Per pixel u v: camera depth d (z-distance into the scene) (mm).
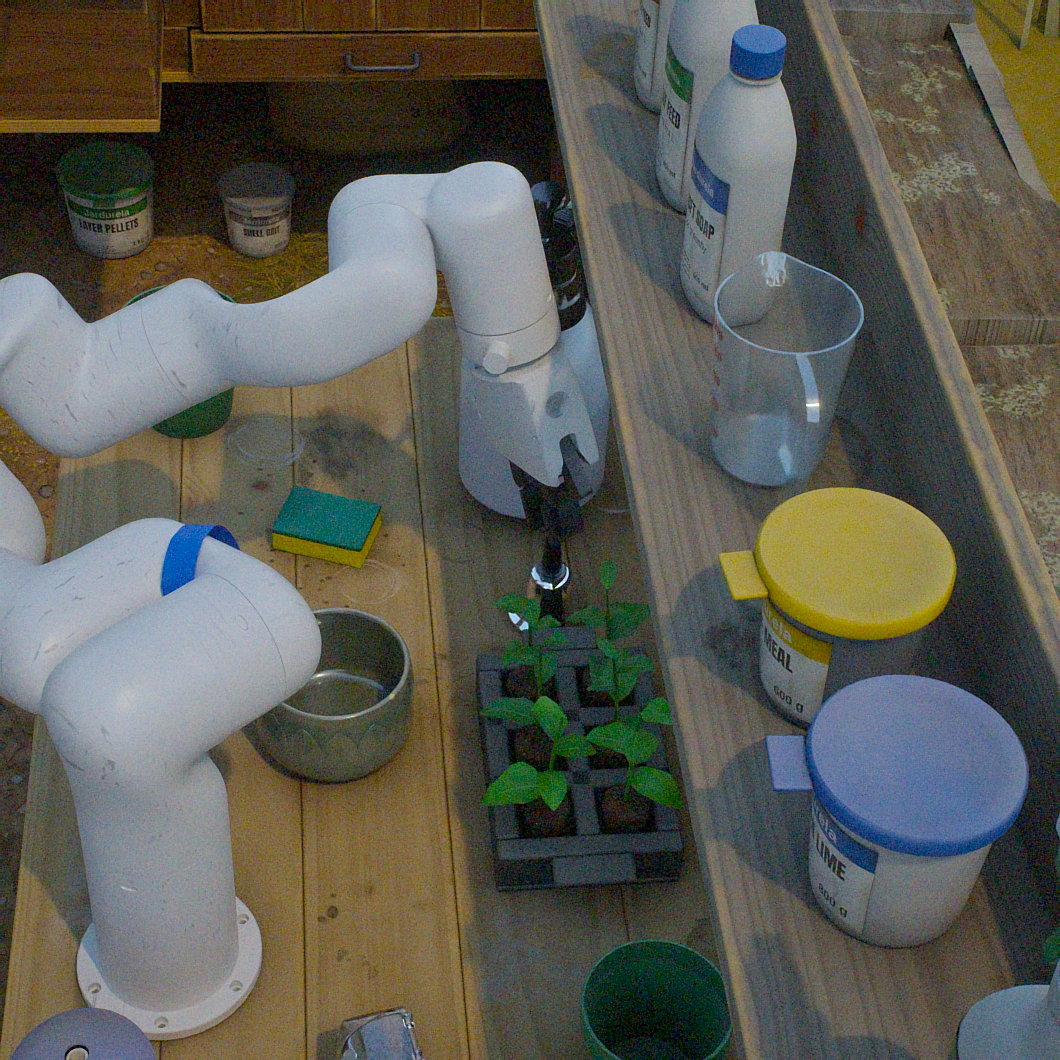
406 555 1786
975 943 1082
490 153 3775
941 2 2302
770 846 1119
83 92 2784
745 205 1367
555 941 1509
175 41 3082
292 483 1845
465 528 1813
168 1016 1439
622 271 1482
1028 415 1819
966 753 1037
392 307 1436
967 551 1202
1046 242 1991
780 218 1387
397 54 3109
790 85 1594
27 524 1512
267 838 1563
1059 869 806
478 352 1533
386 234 1445
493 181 1474
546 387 1542
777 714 1187
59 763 1607
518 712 1570
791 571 1124
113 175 3435
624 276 1478
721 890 1097
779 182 1363
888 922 1056
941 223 2007
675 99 1481
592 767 1618
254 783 1600
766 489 1323
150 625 1279
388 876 1543
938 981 1064
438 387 1948
